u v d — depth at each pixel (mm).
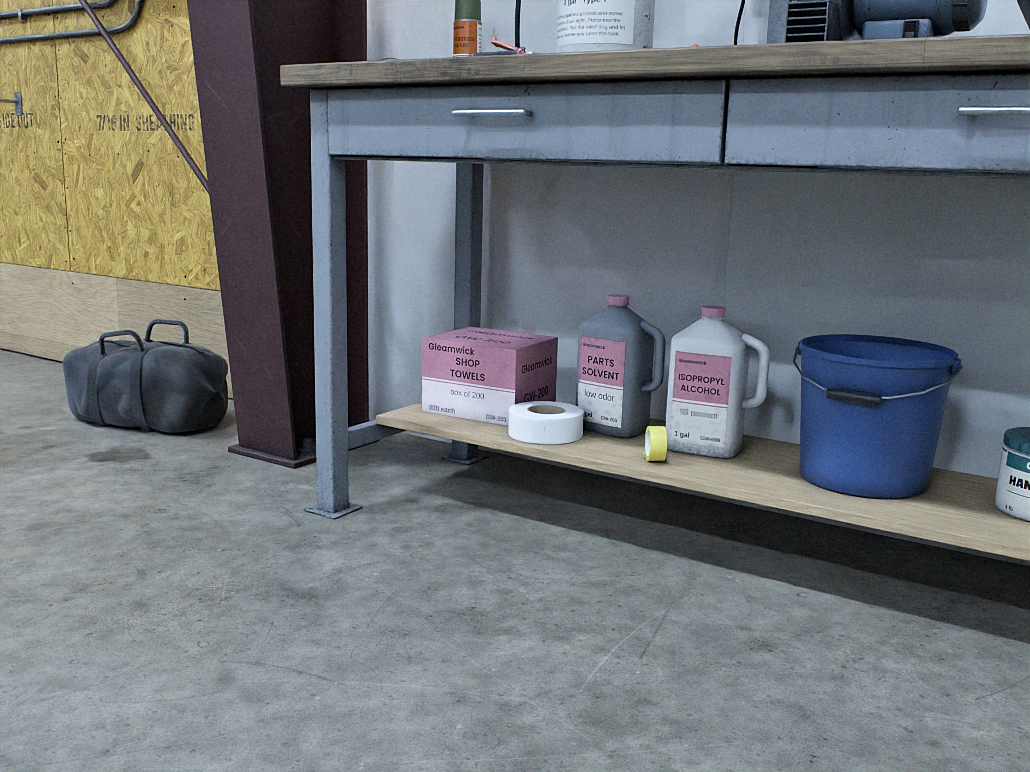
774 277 2096
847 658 1532
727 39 2065
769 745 1293
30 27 3312
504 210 2440
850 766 1250
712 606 1705
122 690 1381
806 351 1741
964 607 1726
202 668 1448
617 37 1904
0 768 1195
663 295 2246
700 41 2097
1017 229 1827
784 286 2088
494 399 2125
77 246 3376
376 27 2559
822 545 2000
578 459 1909
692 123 1503
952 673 1493
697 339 1899
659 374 2018
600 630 1605
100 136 3206
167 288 3145
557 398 2451
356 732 1297
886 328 1989
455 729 1310
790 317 2092
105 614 1609
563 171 2332
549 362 2225
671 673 1473
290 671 1447
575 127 1613
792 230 2058
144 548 1886
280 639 1543
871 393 1656
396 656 1501
